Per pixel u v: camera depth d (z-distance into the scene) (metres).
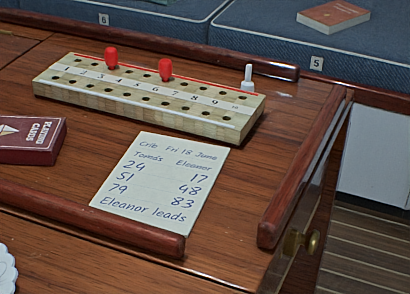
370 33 1.622
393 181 1.661
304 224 0.771
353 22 1.648
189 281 0.523
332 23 1.602
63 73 0.750
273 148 0.680
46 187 0.615
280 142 0.690
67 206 0.561
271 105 0.751
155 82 0.738
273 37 1.591
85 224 0.559
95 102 0.716
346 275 1.570
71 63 0.771
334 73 1.578
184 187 0.617
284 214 0.555
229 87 0.733
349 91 0.786
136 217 0.579
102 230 0.554
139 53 0.850
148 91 0.720
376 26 1.661
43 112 0.725
